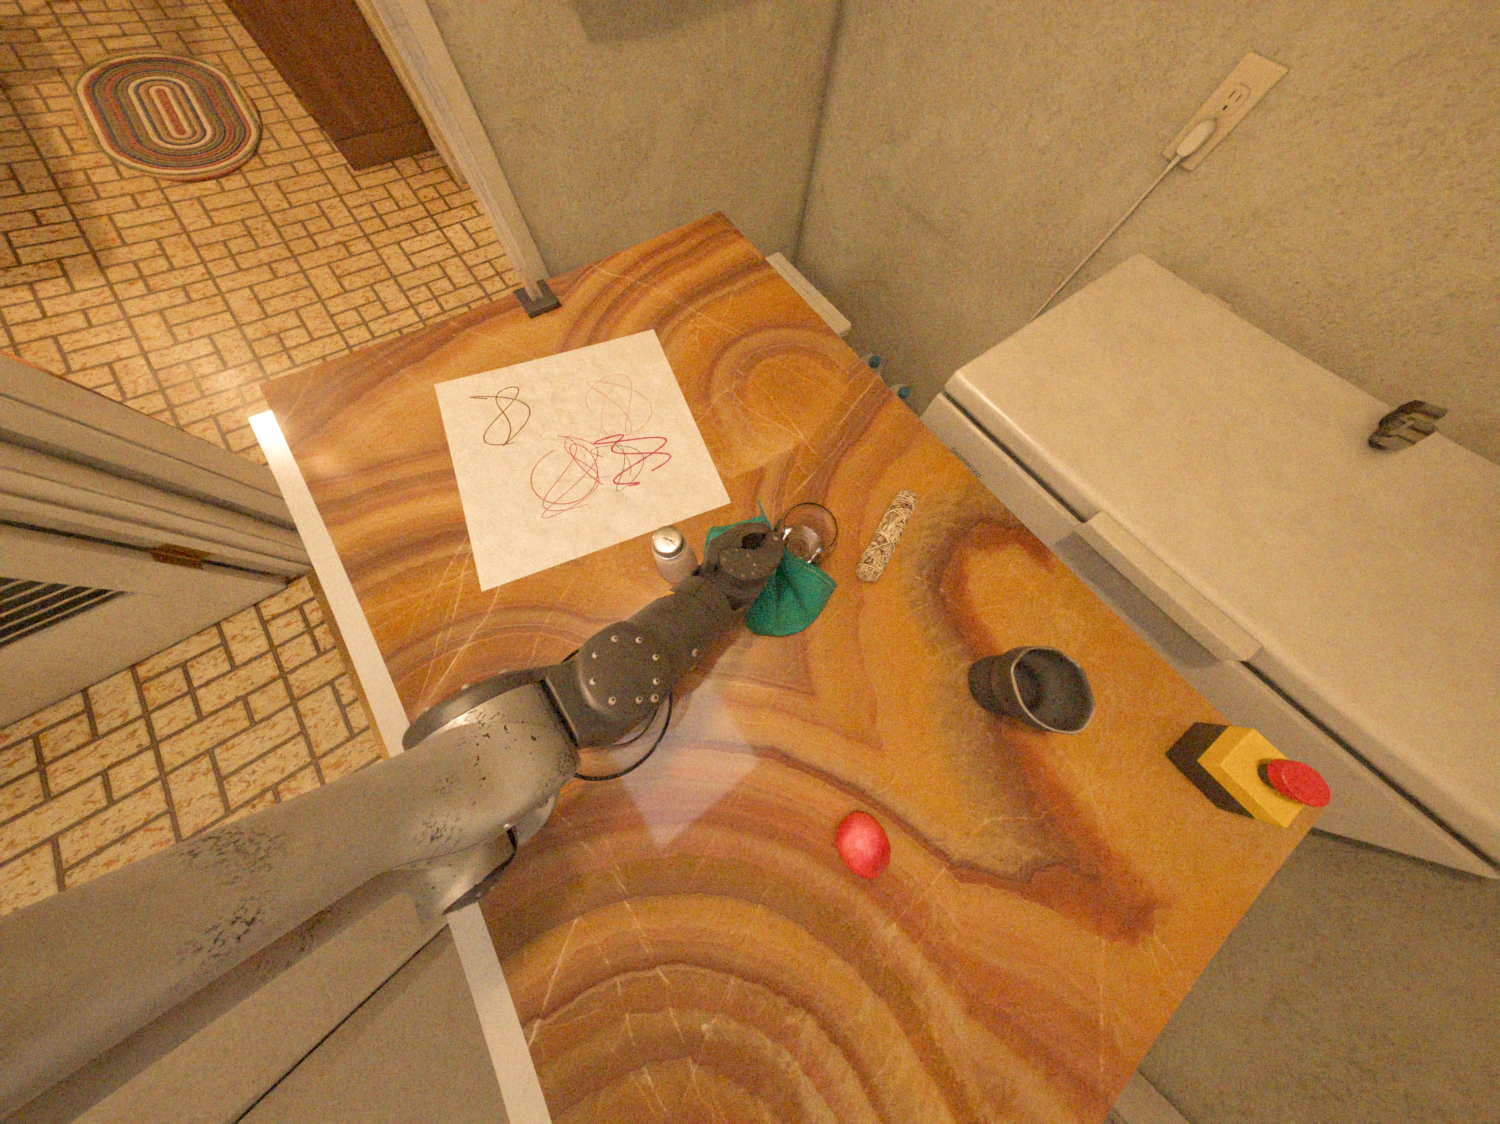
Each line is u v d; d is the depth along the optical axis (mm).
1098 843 457
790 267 1469
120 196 1853
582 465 584
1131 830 463
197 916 111
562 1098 372
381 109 1931
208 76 2136
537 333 662
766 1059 385
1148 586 598
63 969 97
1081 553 694
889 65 1061
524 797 184
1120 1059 401
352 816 142
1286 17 653
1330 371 776
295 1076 554
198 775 1161
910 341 1434
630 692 235
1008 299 1111
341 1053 590
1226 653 568
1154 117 777
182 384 1569
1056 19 812
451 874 308
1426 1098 510
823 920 419
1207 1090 587
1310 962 625
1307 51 653
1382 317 713
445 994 738
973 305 1193
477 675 481
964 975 412
